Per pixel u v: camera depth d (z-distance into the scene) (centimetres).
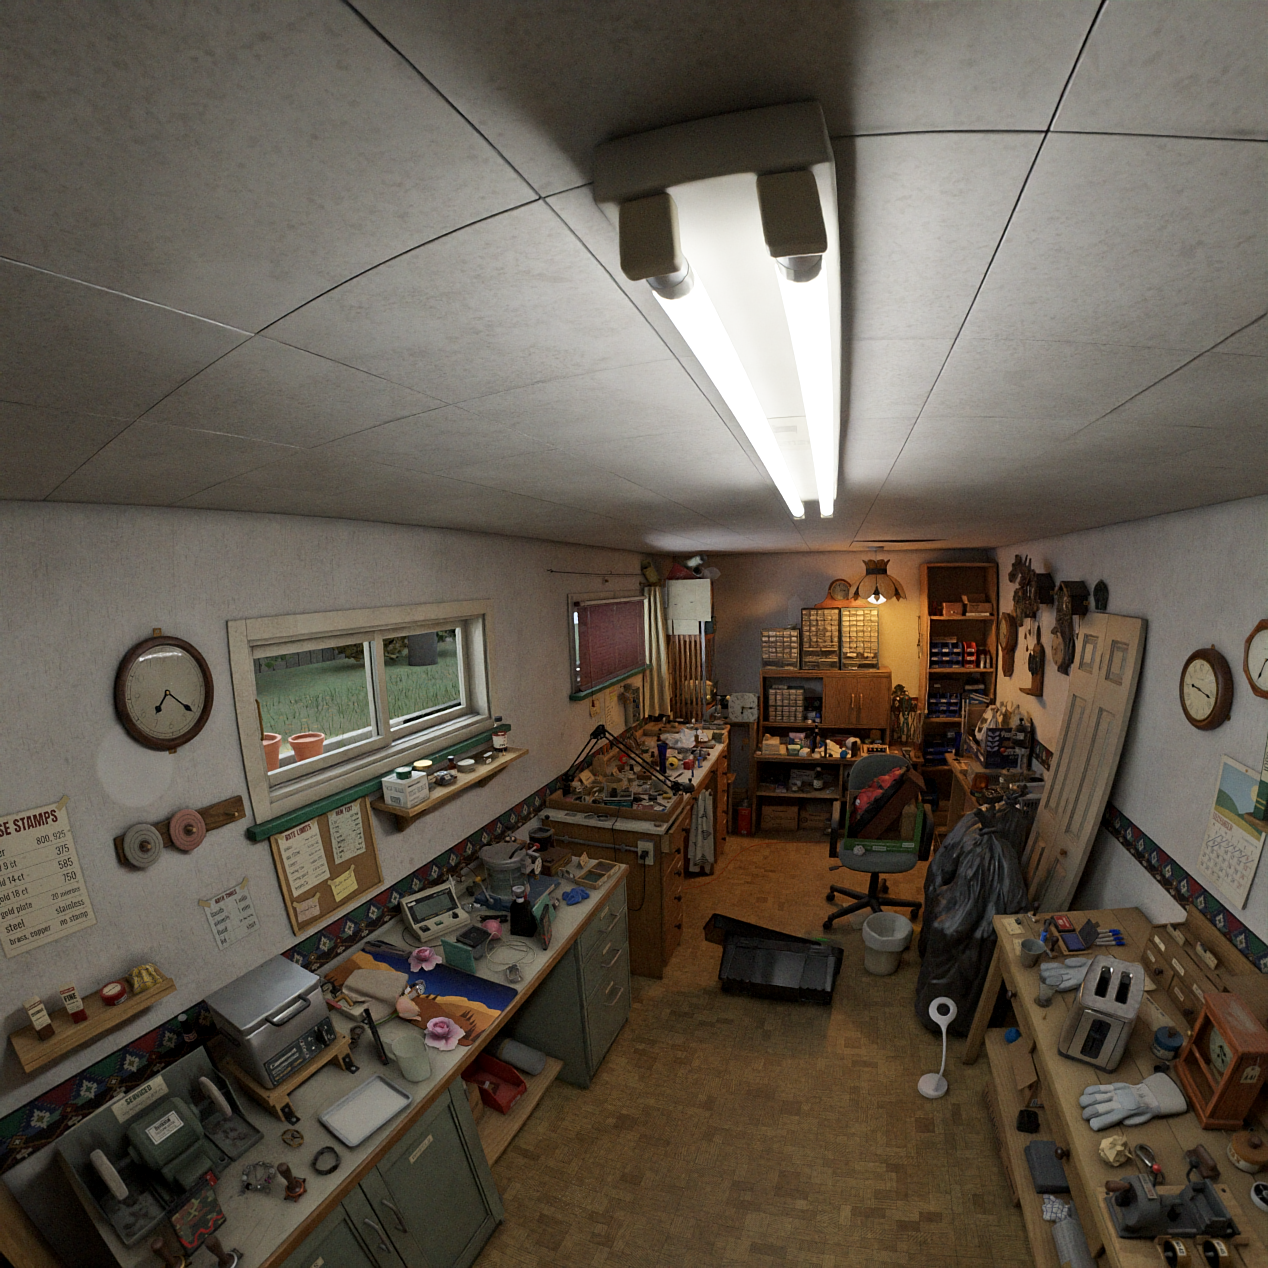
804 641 431.7
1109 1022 85.4
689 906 326.1
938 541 319.8
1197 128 13.3
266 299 33.8
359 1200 69.5
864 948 260.4
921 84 16.5
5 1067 50.9
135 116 13.6
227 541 117.6
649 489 142.3
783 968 222.1
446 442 85.3
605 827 253.5
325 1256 58.9
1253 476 75.0
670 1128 157.4
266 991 90.7
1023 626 313.1
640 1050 202.6
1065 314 35.8
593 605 346.5
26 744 68.7
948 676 400.8
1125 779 169.8
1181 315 30.0
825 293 27.1
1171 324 31.9
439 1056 108.8
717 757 358.2
